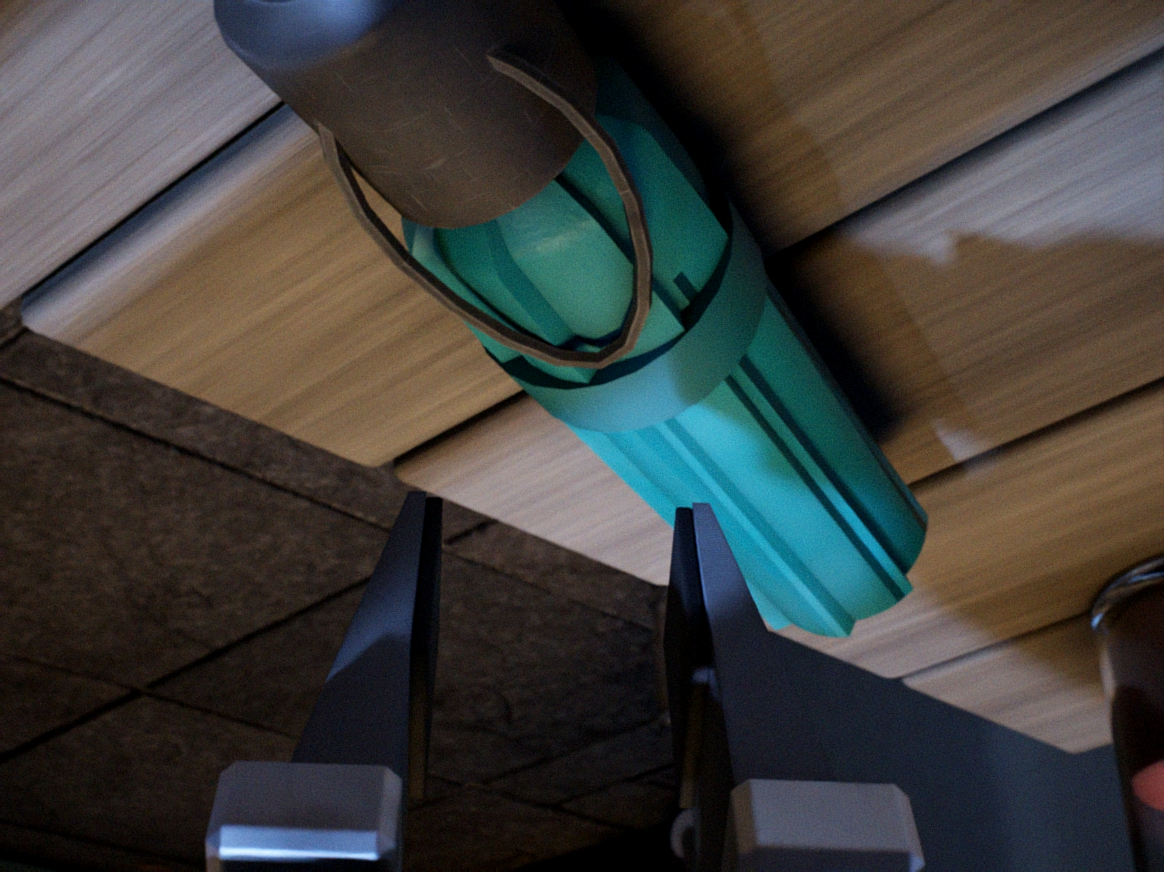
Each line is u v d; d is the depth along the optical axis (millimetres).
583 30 345
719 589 217
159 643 1944
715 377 355
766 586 428
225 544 1753
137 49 346
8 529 1715
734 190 388
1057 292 423
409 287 415
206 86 355
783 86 360
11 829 2444
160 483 1647
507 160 304
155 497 1670
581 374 345
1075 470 496
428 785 2341
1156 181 389
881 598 440
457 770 2296
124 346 433
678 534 231
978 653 607
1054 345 443
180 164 375
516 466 487
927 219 398
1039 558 542
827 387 393
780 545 409
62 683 2029
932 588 558
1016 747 1130
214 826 170
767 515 400
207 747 2207
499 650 1983
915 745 1209
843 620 442
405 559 220
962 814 1150
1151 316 433
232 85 355
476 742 2215
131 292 414
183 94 357
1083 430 479
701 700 210
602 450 388
